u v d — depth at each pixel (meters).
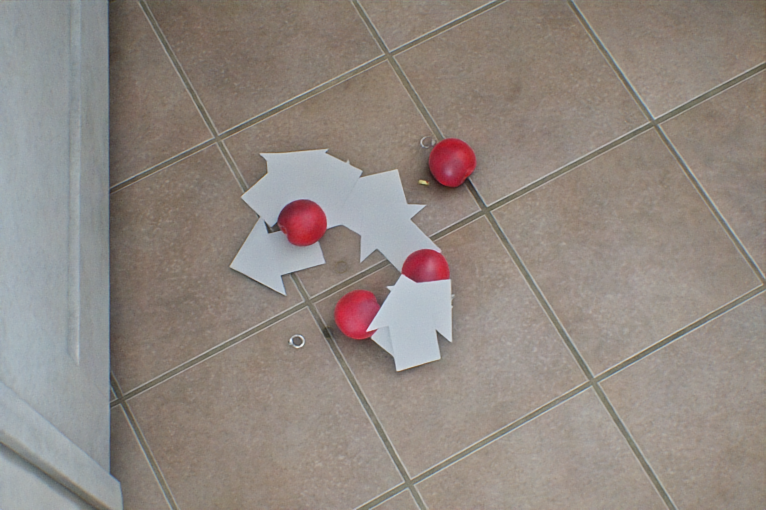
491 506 1.689
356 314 1.711
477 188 1.851
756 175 1.859
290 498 1.692
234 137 1.879
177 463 1.708
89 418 1.589
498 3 1.963
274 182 1.851
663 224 1.832
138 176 1.858
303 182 1.851
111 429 1.724
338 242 1.821
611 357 1.761
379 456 1.712
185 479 1.700
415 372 1.753
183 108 1.896
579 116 1.893
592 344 1.768
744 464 1.710
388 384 1.747
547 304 1.790
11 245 1.324
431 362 1.758
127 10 1.955
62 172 1.596
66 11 1.694
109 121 1.888
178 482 1.699
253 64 1.922
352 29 1.944
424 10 1.956
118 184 1.853
